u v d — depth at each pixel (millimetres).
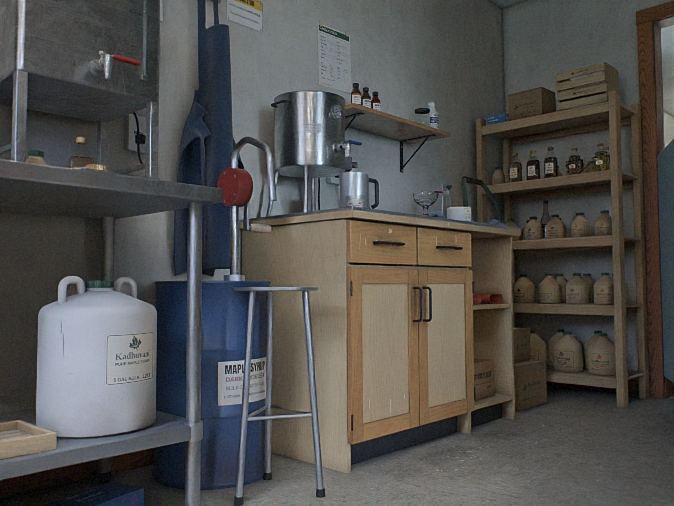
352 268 2051
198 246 1638
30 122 1895
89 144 2026
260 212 2531
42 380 1497
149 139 1763
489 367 2794
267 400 1954
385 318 2173
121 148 2105
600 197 3595
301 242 2209
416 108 3334
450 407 2429
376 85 3098
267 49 2592
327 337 2105
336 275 2086
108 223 1970
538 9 3898
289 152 2357
